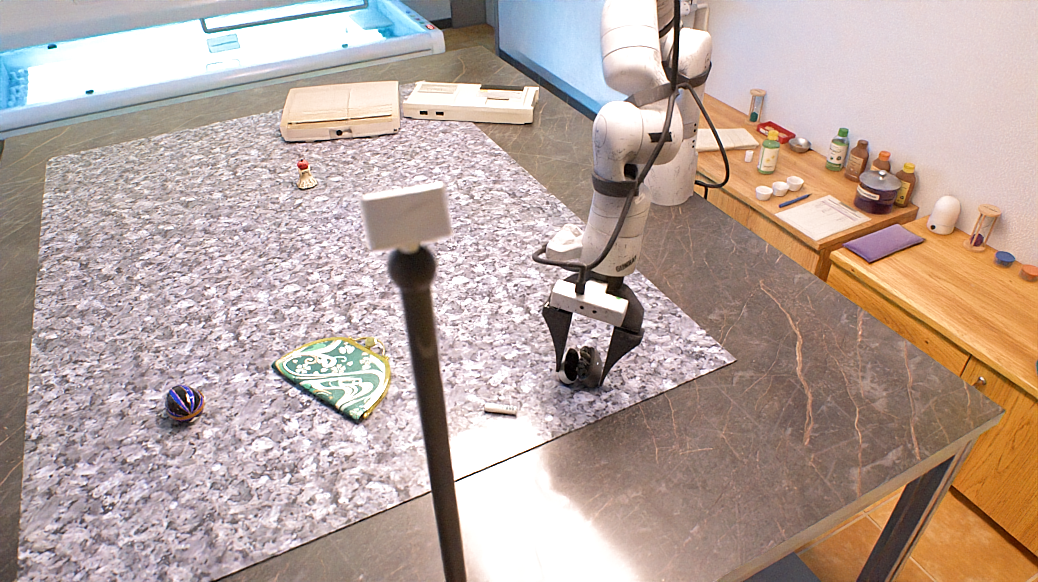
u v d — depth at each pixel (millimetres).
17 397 980
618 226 808
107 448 902
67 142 1654
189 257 1251
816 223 1941
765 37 2354
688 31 1207
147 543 790
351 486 853
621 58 803
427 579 757
